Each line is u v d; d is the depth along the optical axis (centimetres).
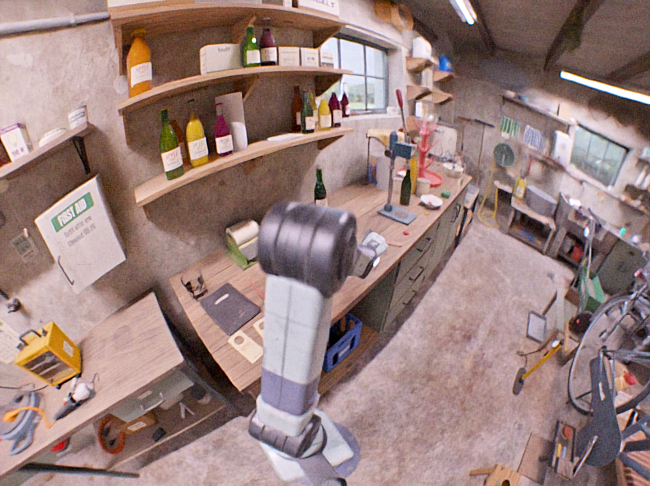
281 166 118.3
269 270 27.4
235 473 77.8
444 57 172.4
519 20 71.4
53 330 36.1
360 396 125.9
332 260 23.8
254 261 100.2
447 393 117.1
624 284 100.1
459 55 213.3
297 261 25.0
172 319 102.3
